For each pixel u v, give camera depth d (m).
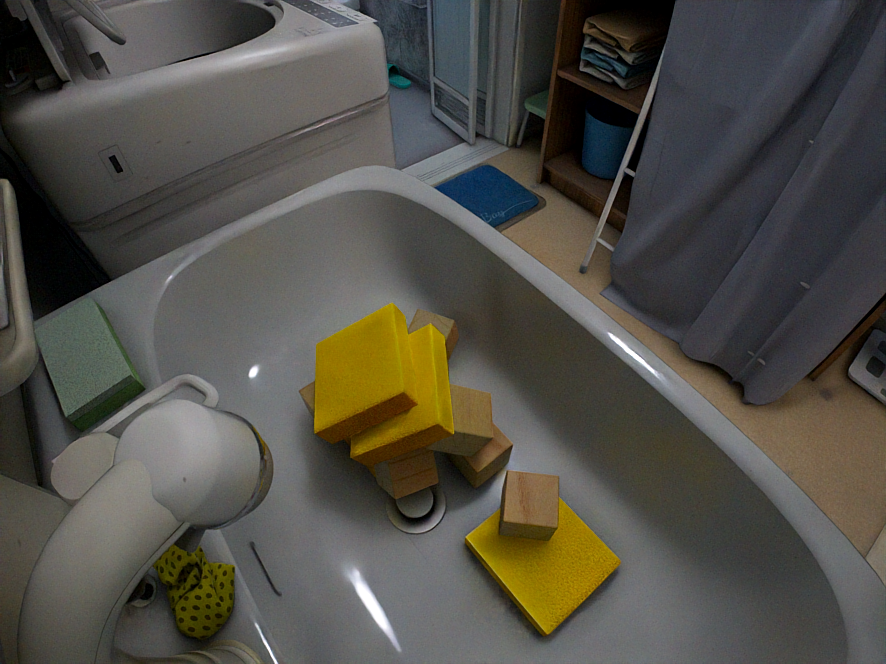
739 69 0.965
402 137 2.161
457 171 1.979
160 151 0.576
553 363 0.516
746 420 1.249
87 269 1.087
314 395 0.502
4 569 0.236
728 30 0.946
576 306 0.468
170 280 0.520
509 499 0.429
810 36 0.790
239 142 0.634
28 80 0.510
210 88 0.564
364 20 0.667
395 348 0.449
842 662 0.277
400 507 0.485
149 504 0.152
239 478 0.175
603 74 1.458
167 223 0.648
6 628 0.210
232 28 0.866
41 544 0.285
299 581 0.416
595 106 1.718
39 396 0.425
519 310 0.529
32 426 0.405
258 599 0.329
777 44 0.883
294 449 0.543
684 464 0.416
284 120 0.653
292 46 0.599
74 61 0.567
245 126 0.624
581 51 1.483
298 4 0.723
